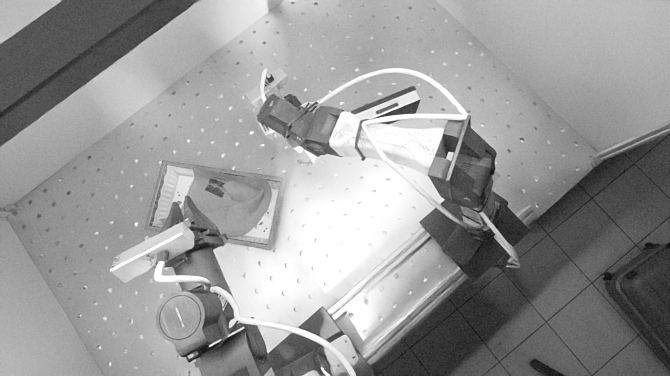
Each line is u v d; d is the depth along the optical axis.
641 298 1.518
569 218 1.800
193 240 0.425
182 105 1.044
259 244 0.893
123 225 0.976
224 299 0.479
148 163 1.008
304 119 0.640
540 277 1.751
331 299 0.910
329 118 0.603
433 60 1.029
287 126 0.617
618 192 1.814
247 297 0.921
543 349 1.686
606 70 0.771
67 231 0.980
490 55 1.023
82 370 0.857
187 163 0.945
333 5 1.081
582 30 0.753
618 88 0.777
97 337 0.920
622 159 1.846
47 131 0.893
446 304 1.747
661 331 1.516
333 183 0.970
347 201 0.959
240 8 1.002
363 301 0.905
